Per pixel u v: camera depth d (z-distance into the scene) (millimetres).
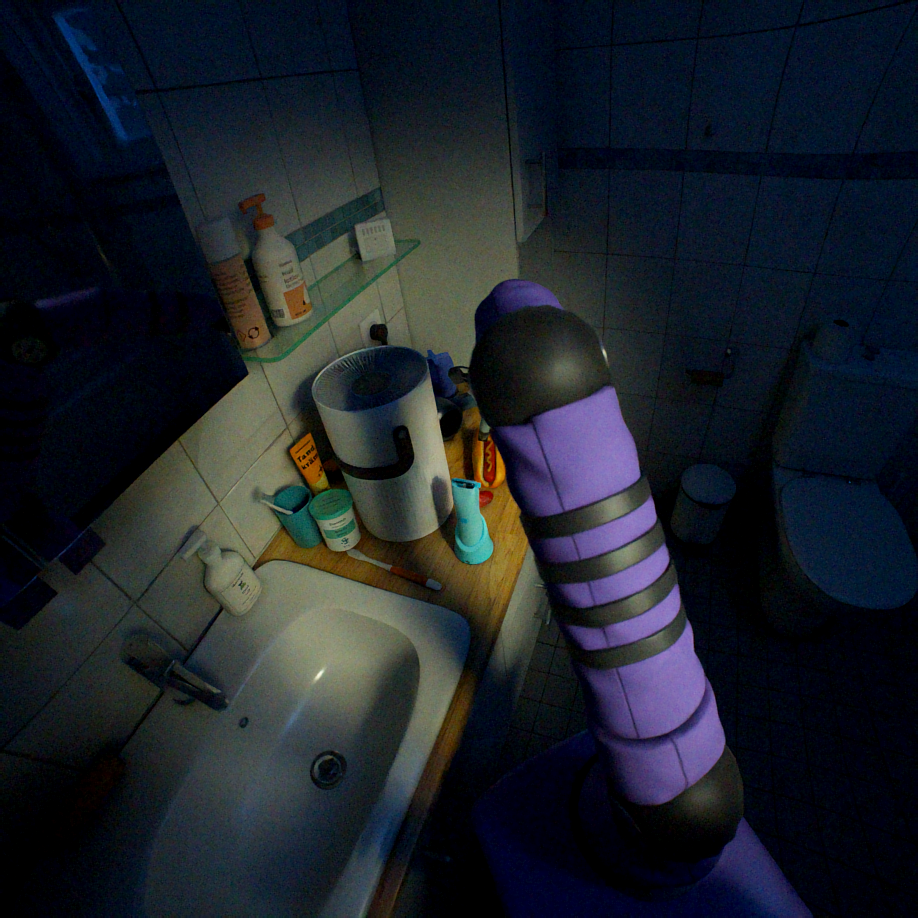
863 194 1008
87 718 527
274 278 659
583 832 444
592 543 290
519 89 816
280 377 826
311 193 808
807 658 1325
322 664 756
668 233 1258
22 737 463
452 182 954
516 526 826
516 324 298
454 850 742
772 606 1399
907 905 913
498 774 1214
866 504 1210
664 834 303
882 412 1168
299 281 687
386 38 793
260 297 745
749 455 1634
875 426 1202
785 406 1387
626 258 1352
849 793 1049
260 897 511
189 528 672
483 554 769
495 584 741
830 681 1261
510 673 955
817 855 973
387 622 686
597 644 300
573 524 290
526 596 975
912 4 811
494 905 974
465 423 1059
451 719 585
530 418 298
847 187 1011
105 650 546
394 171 976
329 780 619
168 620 643
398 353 754
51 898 447
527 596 987
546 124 1035
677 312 1401
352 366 749
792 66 909
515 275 1051
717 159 1085
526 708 1356
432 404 722
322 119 789
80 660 514
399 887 440
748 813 1048
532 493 304
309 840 564
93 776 499
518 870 436
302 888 520
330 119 809
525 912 409
